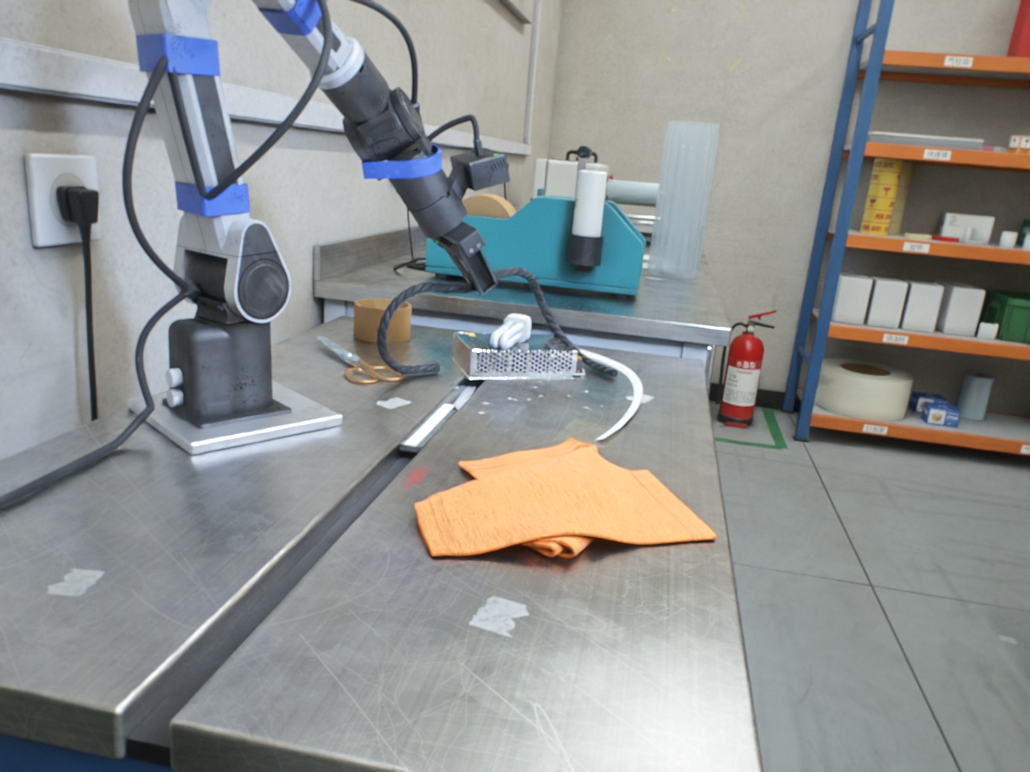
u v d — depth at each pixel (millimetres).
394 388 897
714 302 1459
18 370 731
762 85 3328
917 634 1896
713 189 3475
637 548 568
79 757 392
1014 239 3002
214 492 597
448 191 873
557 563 536
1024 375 3444
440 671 414
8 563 479
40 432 768
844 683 1683
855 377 3188
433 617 461
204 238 687
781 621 1899
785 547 2288
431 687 401
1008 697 1687
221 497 590
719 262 3553
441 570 514
